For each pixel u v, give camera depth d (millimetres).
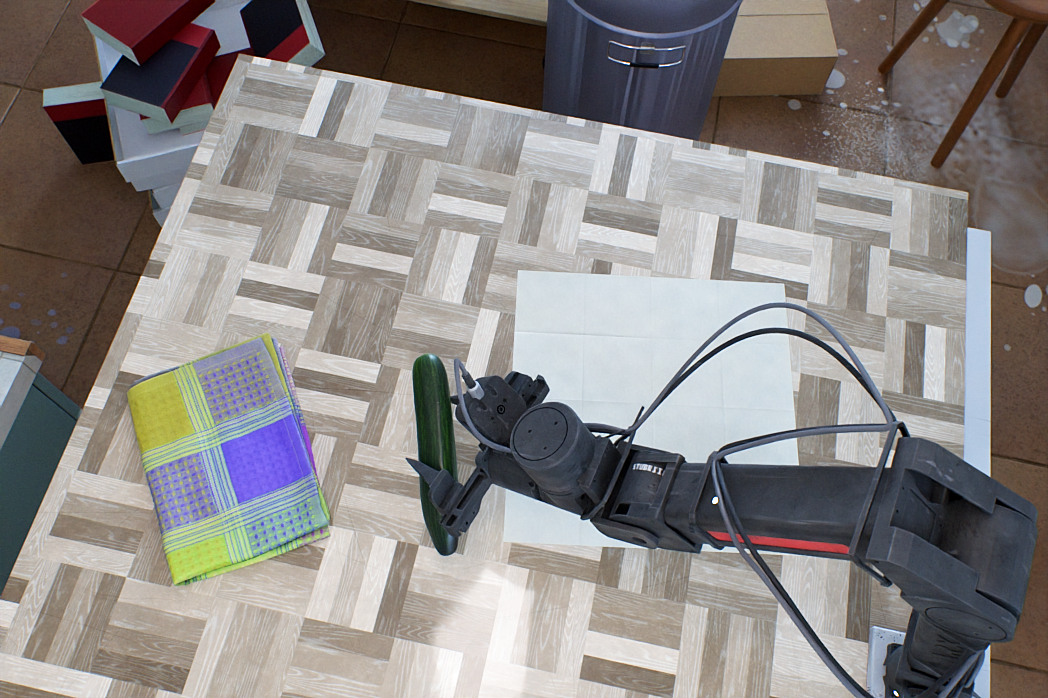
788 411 1039
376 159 1160
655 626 938
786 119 2175
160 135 1814
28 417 1232
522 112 1198
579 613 940
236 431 997
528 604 942
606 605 945
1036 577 1749
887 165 2130
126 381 1027
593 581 954
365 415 1020
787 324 1084
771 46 2096
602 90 1696
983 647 646
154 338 1050
